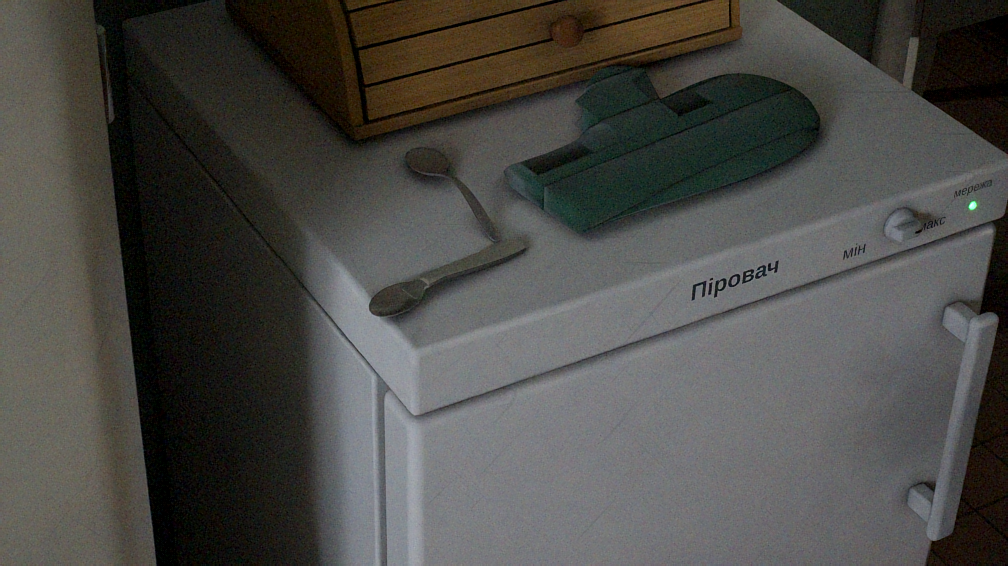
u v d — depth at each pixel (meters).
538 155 1.488
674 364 1.418
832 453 1.584
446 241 1.384
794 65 1.622
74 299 1.116
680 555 1.548
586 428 1.405
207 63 1.600
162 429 2.002
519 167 1.435
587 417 1.399
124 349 1.174
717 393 1.463
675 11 1.598
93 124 1.077
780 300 1.448
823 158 1.495
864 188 1.459
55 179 1.066
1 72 1.012
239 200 1.507
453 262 1.343
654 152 1.454
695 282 1.379
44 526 1.189
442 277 1.325
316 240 1.383
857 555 1.686
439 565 1.400
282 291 1.475
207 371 1.726
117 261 1.138
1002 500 2.446
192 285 1.692
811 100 1.572
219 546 1.862
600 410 1.402
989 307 2.795
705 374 1.443
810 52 1.642
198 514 1.900
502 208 1.423
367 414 1.381
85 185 1.089
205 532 1.895
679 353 1.415
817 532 1.634
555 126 1.526
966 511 2.426
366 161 1.474
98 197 1.103
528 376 1.340
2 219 1.058
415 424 1.315
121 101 1.769
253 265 1.521
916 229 1.452
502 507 1.402
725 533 1.565
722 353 1.441
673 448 1.470
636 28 1.584
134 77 1.673
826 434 1.565
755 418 1.504
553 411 1.376
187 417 1.833
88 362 1.148
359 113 1.482
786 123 1.499
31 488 1.167
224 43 1.631
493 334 1.300
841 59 1.633
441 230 1.396
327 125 1.519
